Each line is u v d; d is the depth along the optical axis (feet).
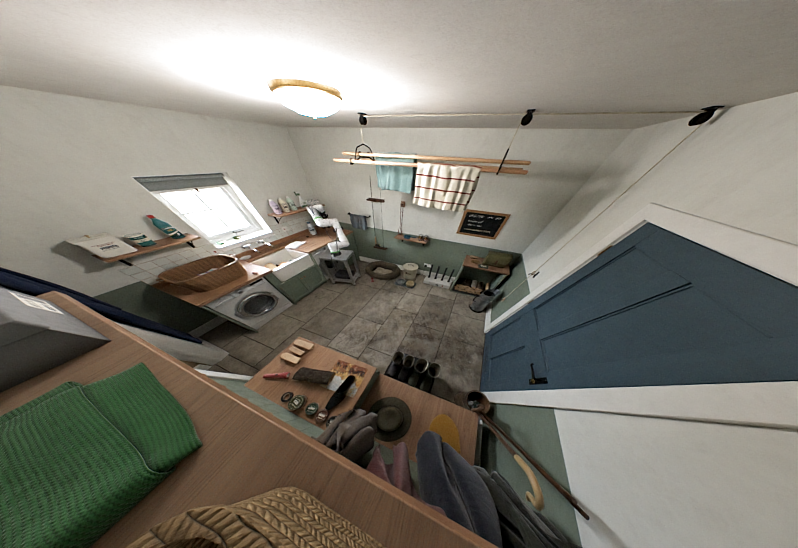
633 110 2.584
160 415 0.774
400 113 3.492
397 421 3.628
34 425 0.687
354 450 1.652
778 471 1.105
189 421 0.768
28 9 1.118
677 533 1.338
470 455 3.486
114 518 0.537
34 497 0.545
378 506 0.609
